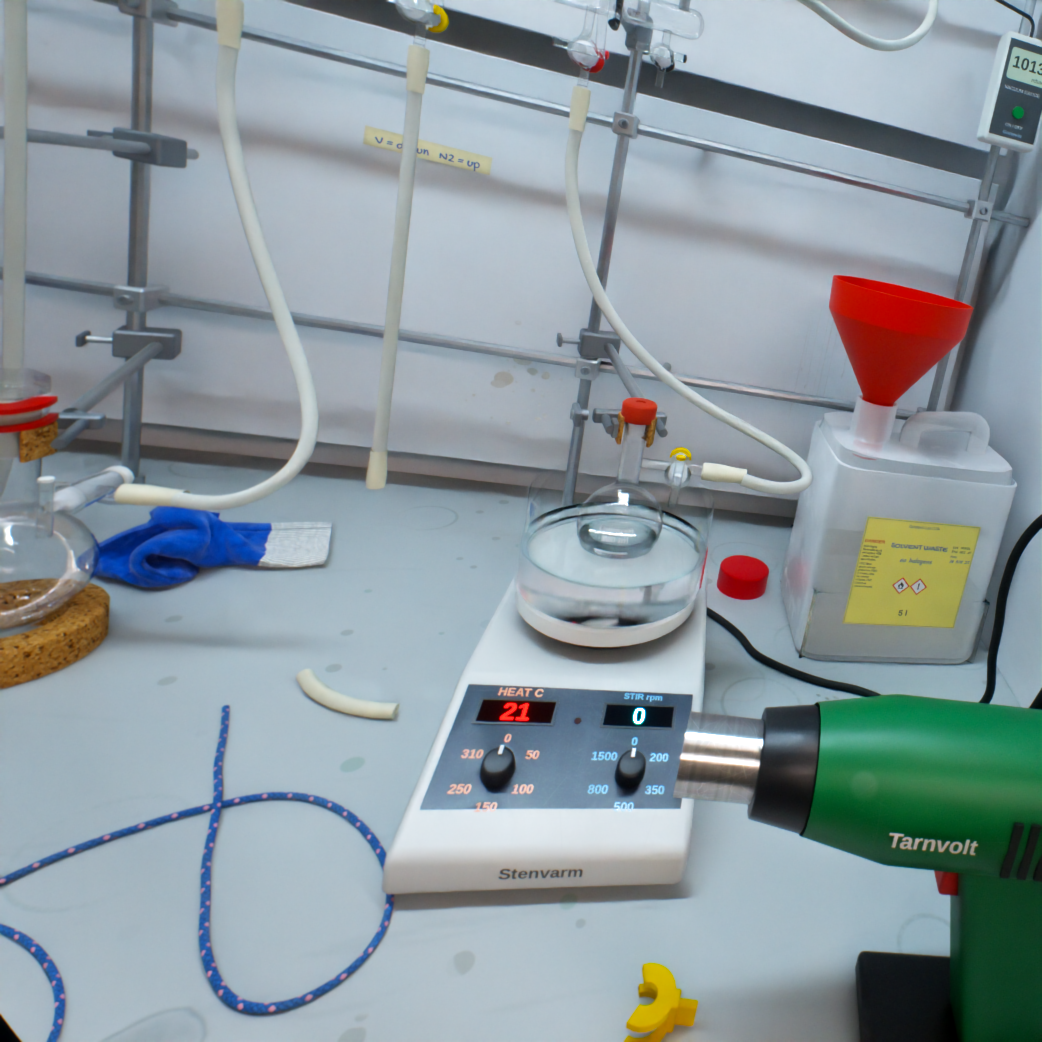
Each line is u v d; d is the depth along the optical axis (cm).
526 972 36.9
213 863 39.0
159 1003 32.8
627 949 38.9
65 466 72.3
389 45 70.9
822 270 85.4
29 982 32.1
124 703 47.4
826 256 85.1
